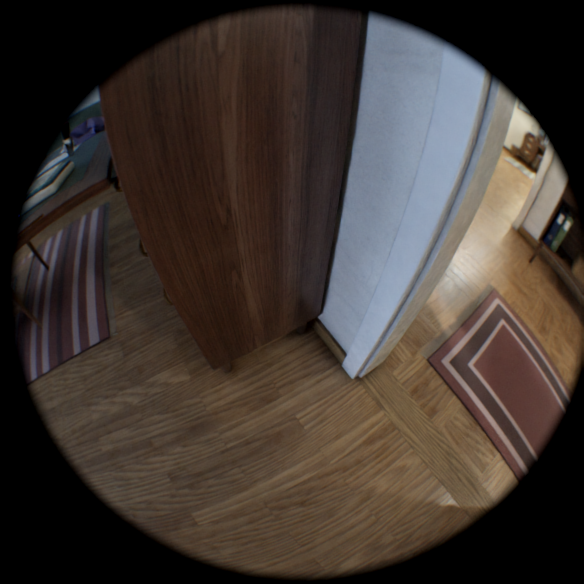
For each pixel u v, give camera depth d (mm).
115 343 883
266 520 553
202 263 448
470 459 650
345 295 712
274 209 456
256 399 812
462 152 253
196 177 327
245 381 849
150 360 861
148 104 206
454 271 1214
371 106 349
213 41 181
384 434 745
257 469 665
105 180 256
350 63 290
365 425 767
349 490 627
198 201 357
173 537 452
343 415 790
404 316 571
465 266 1245
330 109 352
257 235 478
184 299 481
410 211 385
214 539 481
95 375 782
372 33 239
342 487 634
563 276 1251
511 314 1051
